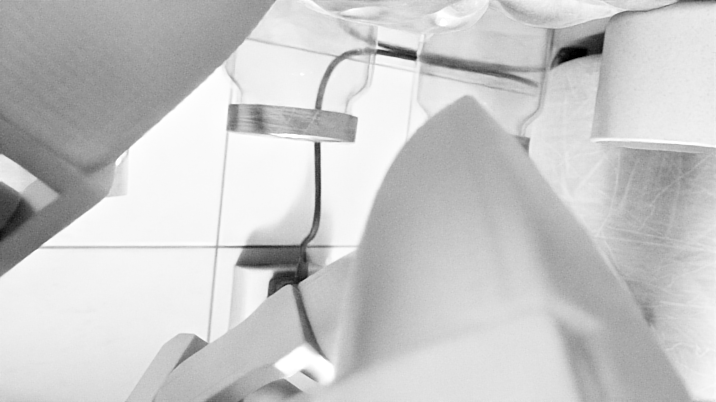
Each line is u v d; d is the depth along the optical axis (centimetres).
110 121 6.1
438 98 70.1
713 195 38.4
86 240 51.5
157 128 53.4
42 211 6.5
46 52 5.6
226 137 57.0
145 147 53.1
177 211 55.4
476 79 69.4
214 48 6.1
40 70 5.6
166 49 5.9
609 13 23.0
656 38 32.4
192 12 5.8
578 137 45.0
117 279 53.3
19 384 50.1
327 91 62.1
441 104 70.4
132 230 53.4
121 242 53.1
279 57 58.8
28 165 6.3
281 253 61.7
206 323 58.3
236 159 57.8
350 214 65.6
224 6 5.9
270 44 58.1
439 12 22.4
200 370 9.0
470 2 20.6
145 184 53.5
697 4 31.5
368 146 65.7
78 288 51.6
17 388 50.1
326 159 63.1
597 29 41.5
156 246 54.8
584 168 44.3
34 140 6.0
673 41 31.9
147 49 5.8
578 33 43.1
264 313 9.1
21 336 49.8
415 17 21.8
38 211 6.5
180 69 6.0
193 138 55.3
